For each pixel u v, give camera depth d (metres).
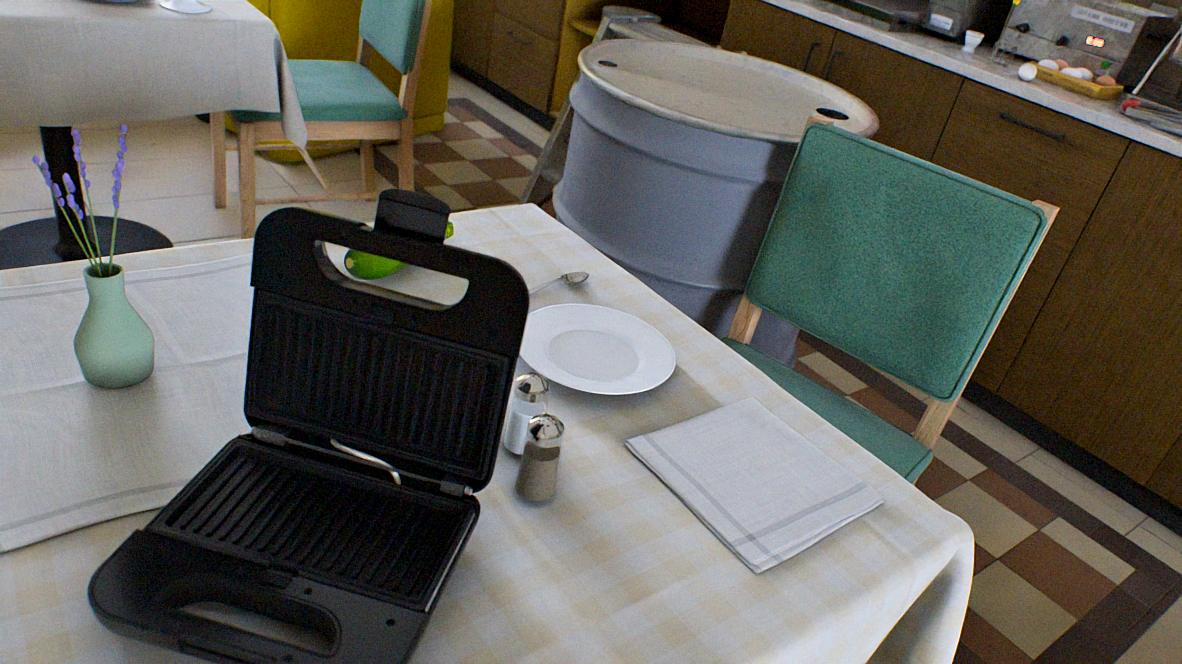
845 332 1.501
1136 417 2.142
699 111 1.645
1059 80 2.249
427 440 0.724
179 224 2.601
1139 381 2.118
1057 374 2.273
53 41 1.712
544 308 1.050
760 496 0.849
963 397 2.579
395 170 3.241
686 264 1.661
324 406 0.729
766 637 0.702
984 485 2.219
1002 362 2.386
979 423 2.472
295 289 0.692
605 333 1.050
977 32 2.447
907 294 1.420
